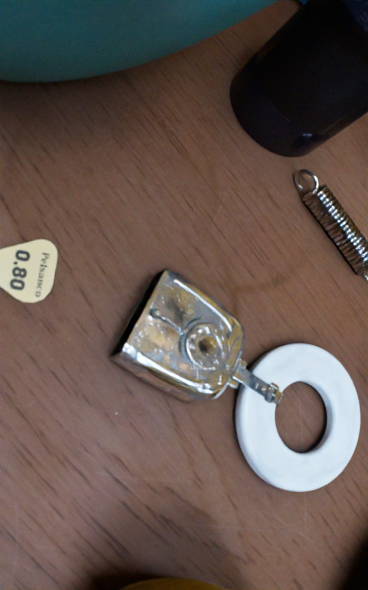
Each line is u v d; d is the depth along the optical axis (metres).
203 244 0.209
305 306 0.223
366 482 0.218
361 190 0.253
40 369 0.174
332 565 0.202
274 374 0.200
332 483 0.210
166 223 0.204
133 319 0.189
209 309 0.187
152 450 0.183
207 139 0.221
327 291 0.229
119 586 0.167
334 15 0.164
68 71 0.142
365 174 0.257
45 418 0.171
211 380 0.181
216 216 0.214
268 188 0.228
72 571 0.162
